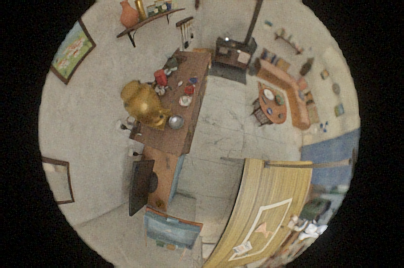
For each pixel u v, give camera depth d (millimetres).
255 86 1879
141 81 627
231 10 821
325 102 670
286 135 1550
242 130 1579
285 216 396
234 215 488
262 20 759
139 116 424
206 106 1698
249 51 1334
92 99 249
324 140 661
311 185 1051
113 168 463
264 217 447
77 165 152
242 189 554
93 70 189
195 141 1524
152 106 445
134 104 367
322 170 534
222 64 2053
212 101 1729
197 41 1612
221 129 1582
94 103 269
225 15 999
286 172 565
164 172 818
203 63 925
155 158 854
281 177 556
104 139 384
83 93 178
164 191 762
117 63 329
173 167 835
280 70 1630
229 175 1370
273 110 1234
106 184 362
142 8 145
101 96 307
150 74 708
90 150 267
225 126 1597
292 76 1635
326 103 639
